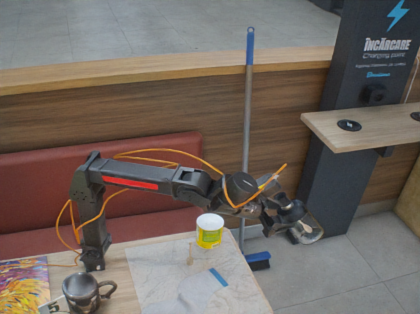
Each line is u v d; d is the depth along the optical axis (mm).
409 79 1869
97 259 1167
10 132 1489
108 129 1604
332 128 1575
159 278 1214
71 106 1494
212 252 1308
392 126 1613
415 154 2259
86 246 1131
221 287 1195
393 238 2348
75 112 1515
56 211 1701
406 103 1788
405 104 1779
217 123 1733
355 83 1636
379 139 1528
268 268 2144
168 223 1790
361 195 2156
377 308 1947
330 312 1927
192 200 920
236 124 1764
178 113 1646
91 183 970
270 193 940
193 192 904
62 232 1712
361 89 1666
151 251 1299
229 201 898
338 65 1606
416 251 2266
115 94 1513
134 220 1794
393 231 2396
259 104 1727
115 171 934
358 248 2278
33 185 1581
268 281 2074
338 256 2226
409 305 1961
